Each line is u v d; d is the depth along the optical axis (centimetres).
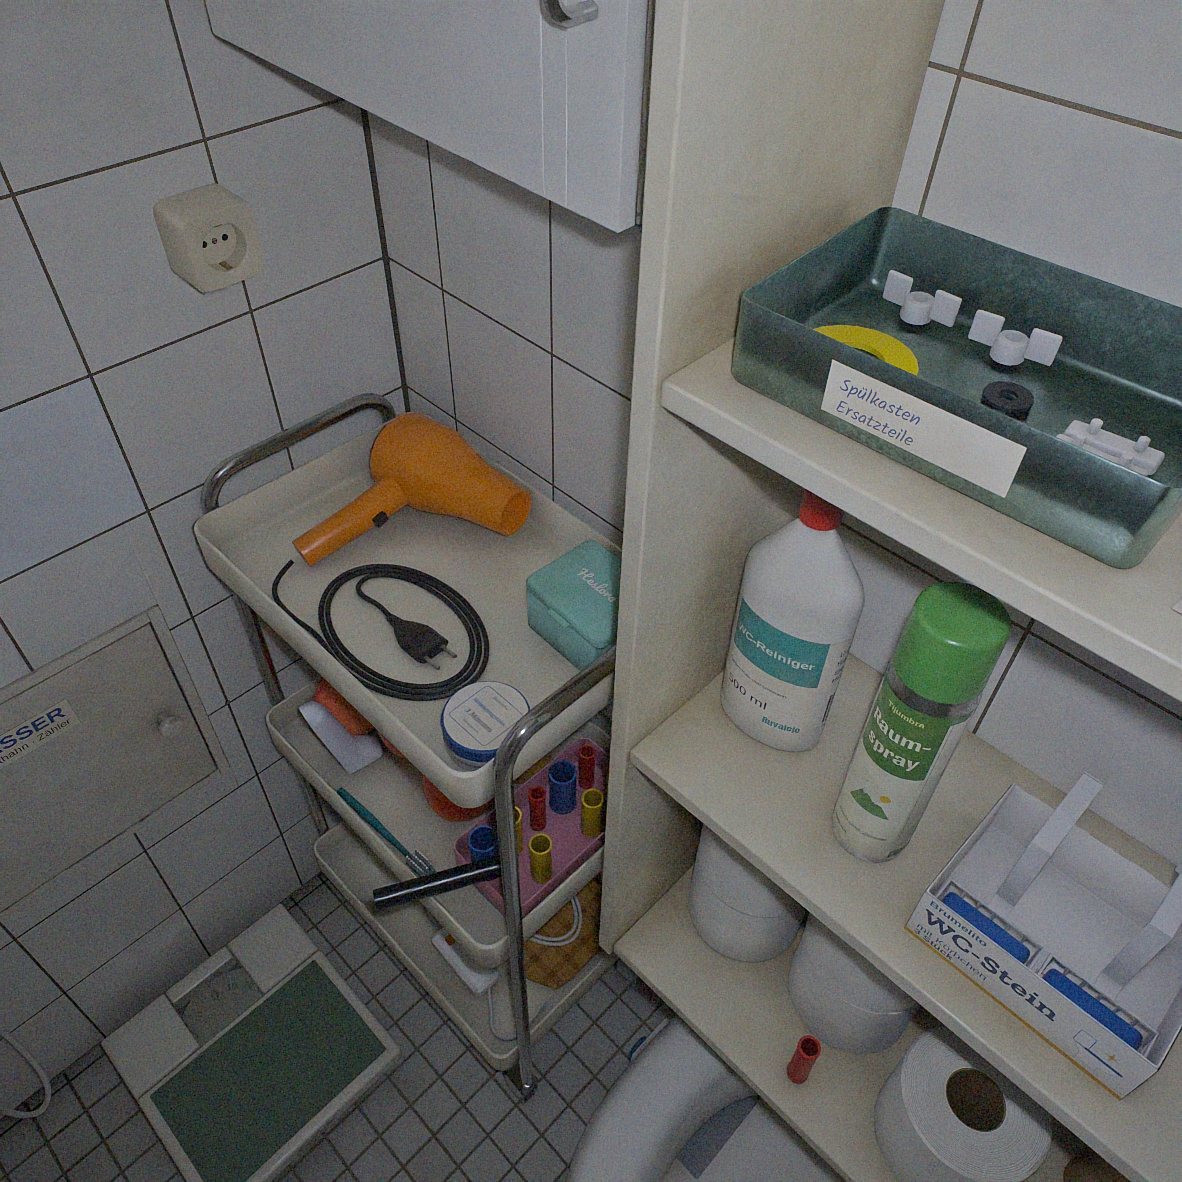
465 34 52.3
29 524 85.7
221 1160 118.4
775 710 68.1
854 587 59.8
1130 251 48.5
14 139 69.9
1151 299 45.1
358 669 84.7
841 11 43.0
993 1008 58.9
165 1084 124.1
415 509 99.9
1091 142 47.3
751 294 45.6
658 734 72.0
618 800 75.9
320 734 103.6
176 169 78.8
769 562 61.1
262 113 81.4
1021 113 48.8
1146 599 38.1
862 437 44.0
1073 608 37.8
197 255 79.0
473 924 100.7
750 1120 110.2
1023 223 51.4
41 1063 126.3
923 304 50.3
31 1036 122.1
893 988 77.7
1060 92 47.2
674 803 85.6
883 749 57.4
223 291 87.1
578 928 129.8
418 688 83.6
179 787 116.8
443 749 79.7
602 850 101.9
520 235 81.1
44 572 89.2
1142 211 47.3
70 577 91.4
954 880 60.3
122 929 123.5
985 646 49.6
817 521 57.2
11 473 82.2
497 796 74.7
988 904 59.3
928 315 50.7
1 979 113.0
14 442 81.0
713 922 91.4
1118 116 46.2
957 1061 79.0
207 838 126.0
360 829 105.1
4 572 86.4
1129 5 43.7
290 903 146.6
